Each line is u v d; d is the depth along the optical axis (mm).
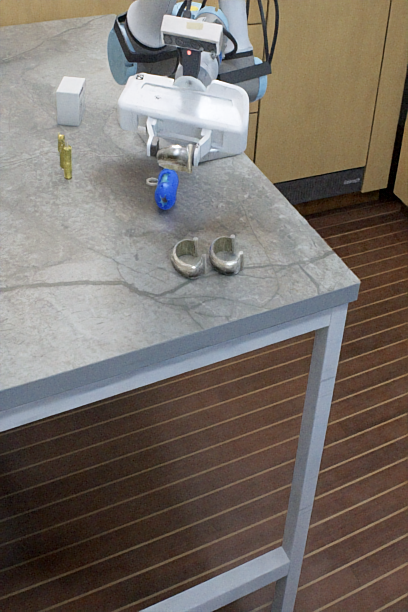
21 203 1275
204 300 1113
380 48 2683
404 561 1781
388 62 2731
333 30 2550
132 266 1162
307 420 1328
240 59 1223
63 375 975
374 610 1674
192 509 1851
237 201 1340
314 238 1270
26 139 1456
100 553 1731
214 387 2186
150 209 1294
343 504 1900
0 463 1902
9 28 1932
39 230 1216
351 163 2873
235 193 1361
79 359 993
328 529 1838
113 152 1442
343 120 2756
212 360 1113
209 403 2135
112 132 1507
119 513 1822
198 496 1883
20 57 1781
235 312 1098
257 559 1477
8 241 1185
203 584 1425
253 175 1419
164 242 1220
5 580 1651
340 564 1762
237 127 1008
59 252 1174
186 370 1096
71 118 1507
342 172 2881
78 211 1270
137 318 1068
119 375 1037
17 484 1857
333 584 1719
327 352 1239
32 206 1270
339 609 1670
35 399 970
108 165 1401
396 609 1679
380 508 1899
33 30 1931
